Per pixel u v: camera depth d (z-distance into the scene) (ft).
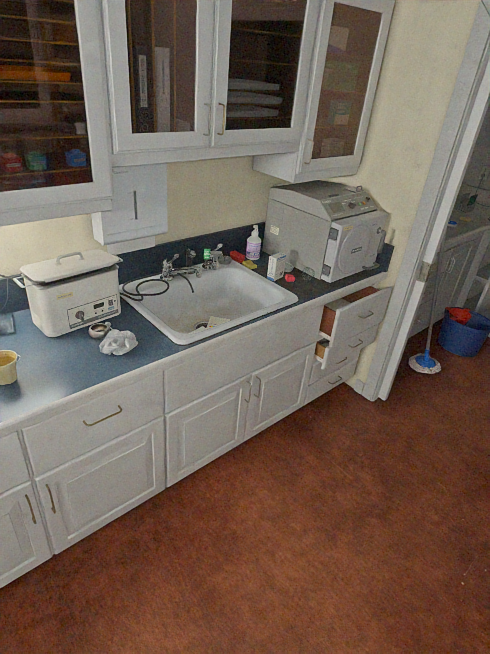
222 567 5.908
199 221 7.186
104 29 4.083
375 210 7.446
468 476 7.598
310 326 7.066
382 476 7.446
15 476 4.500
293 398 7.821
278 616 5.445
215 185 7.065
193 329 6.860
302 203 7.065
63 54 4.618
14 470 4.456
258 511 6.680
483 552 6.403
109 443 5.226
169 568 5.839
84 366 4.920
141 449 5.651
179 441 6.165
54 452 4.699
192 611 5.414
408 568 6.105
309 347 7.357
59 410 4.425
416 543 6.439
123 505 5.967
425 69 6.396
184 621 5.312
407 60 6.551
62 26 4.446
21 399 4.394
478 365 10.556
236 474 7.236
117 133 4.584
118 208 5.754
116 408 5.012
